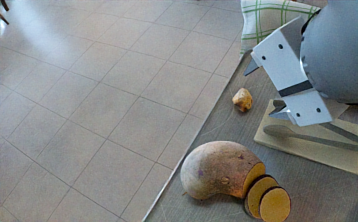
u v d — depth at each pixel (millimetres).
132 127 1655
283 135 481
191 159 426
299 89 340
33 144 1681
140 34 2191
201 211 443
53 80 2023
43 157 1610
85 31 2349
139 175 1459
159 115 1680
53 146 1650
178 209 451
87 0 2700
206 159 412
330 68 239
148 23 2267
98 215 1348
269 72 388
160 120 1657
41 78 2063
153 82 1851
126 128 1657
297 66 329
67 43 2286
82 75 2002
